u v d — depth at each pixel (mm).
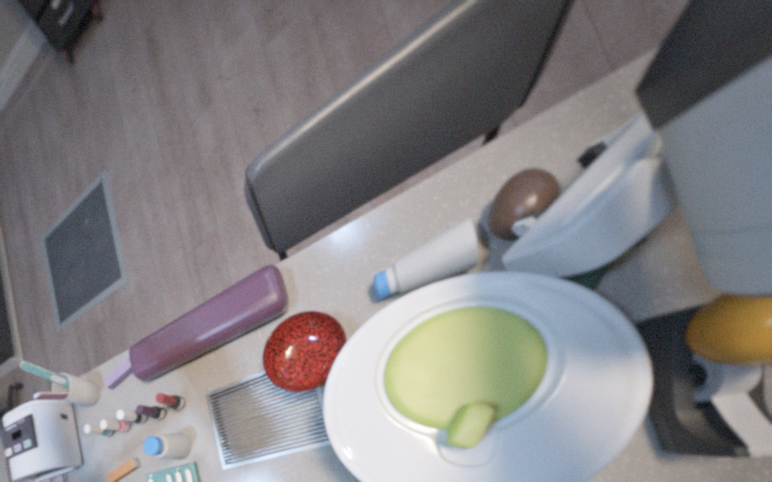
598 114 344
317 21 1173
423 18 1006
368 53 1088
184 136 1496
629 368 251
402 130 429
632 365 250
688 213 166
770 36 111
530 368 276
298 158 446
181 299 1526
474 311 295
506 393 284
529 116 885
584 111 349
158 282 1599
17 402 2323
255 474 565
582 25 829
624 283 337
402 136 436
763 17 111
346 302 480
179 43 1499
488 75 384
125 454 735
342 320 484
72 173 1934
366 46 1091
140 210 1651
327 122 410
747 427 268
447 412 307
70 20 1724
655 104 146
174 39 1513
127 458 732
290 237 578
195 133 1463
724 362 257
